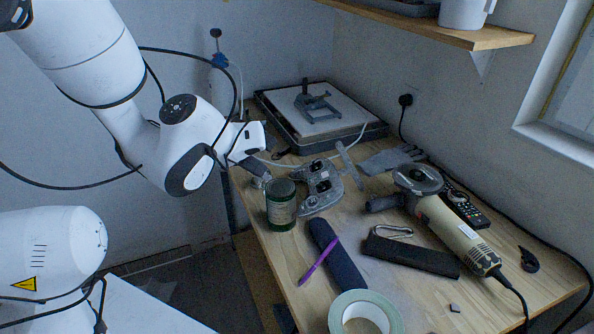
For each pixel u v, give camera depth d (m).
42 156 1.202
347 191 0.885
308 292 0.627
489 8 0.621
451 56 0.880
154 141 0.573
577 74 0.679
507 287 0.604
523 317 0.590
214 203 1.654
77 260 0.390
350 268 0.651
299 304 0.606
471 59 0.826
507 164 0.801
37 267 0.371
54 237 0.379
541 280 0.656
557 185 0.704
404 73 1.064
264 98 1.300
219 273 1.673
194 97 0.546
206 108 0.552
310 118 1.086
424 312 0.596
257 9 1.235
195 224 1.676
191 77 1.270
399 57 1.069
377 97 1.231
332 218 0.797
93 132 1.230
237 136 0.623
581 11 0.644
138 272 1.673
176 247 1.707
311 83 1.458
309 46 1.405
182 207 1.585
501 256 0.705
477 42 0.614
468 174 0.918
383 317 0.546
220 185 1.608
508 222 0.792
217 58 1.159
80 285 0.435
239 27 1.244
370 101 1.279
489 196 0.871
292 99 1.257
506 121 0.778
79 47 0.342
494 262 0.623
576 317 0.731
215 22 1.199
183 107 0.531
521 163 0.767
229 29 1.233
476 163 0.885
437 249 0.719
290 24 1.319
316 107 1.172
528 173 0.757
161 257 1.688
